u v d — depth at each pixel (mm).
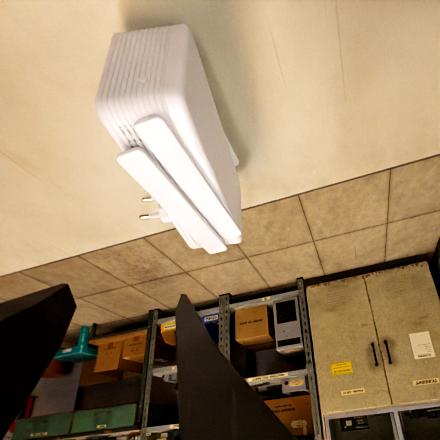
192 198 179
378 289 1712
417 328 1570
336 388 1566
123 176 252
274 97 205
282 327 1813
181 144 148
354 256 1725
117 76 139
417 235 1594
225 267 1698
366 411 1501
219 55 180
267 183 274
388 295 1682
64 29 163
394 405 1477
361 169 270
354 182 1205
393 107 220
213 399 54
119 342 2177
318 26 172
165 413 2046
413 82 205
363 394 1519
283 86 200
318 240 1546
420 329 1564
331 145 244
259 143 236
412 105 220
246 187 276
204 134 160
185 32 152
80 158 234
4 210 274
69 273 1603
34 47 169
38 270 1551
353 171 271
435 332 1538
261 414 53
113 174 250
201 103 162
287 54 183
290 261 1707
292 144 240
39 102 195
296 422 1840
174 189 167
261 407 54
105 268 1592
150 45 149
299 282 1955
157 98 132
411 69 198
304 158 253
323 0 162
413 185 1253
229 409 52
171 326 2060
